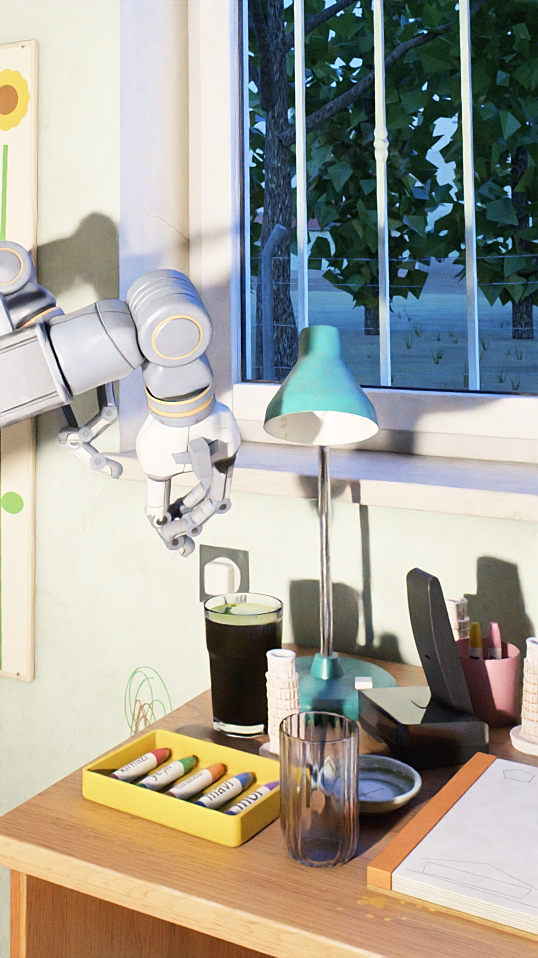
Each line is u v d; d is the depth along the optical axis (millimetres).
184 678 1550
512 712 1197
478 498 1333
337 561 1449
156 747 1123
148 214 1723
